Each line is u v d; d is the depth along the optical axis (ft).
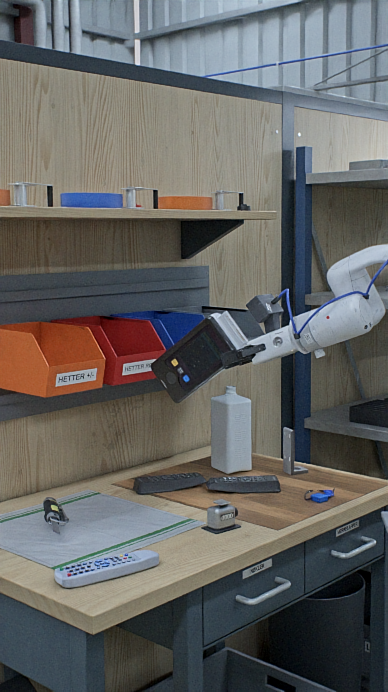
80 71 6.712
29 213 5.480
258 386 8.602
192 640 5.214
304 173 8.618
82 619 4.562
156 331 6.687
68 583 4.827
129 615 4.697
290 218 8.766
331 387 9.537
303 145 8.839
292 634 7.990
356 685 8.172
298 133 8.757
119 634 7.468
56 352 6.412
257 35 27.777
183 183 7.621
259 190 8.385
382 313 5.572
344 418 8.882
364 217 9.759
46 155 6.536
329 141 9.162
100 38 30.476
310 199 8.708
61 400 6.781
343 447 9.802
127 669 7.570
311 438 9.333
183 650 5.219
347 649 8.000
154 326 6.696
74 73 6.669
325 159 9.134
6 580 5.004
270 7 26.959
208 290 7.923
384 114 9.894
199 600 5.233
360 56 25.374
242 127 8.135
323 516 6.035
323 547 6.178
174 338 7.242
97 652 4.659
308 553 6.047
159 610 5.353
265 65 26.929
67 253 6.749
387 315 10.278
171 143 7.478
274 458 7.595
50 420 6.751
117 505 6.317
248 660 7.718
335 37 25.874
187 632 5.183
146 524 5.892
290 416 9.019
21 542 5.573
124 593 4.778
